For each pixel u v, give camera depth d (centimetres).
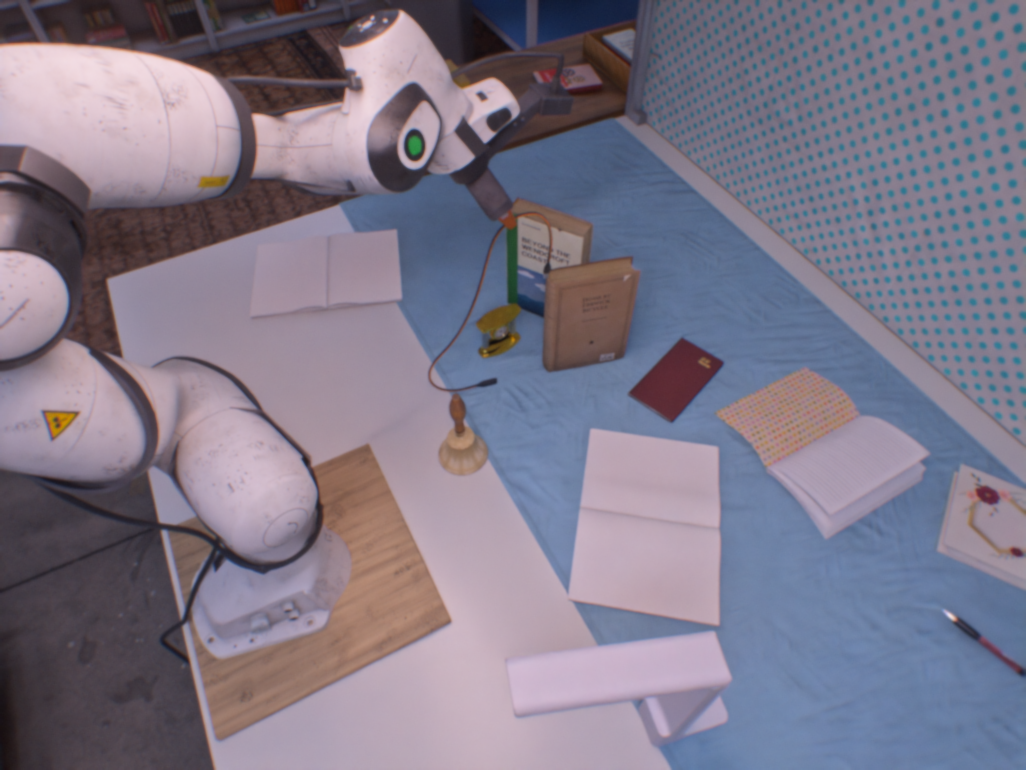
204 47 380.3
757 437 109.4
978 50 93.9
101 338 248.6
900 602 94.8
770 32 125.2
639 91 166.3
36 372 47.8
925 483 106.4
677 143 162.5
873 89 110.9
